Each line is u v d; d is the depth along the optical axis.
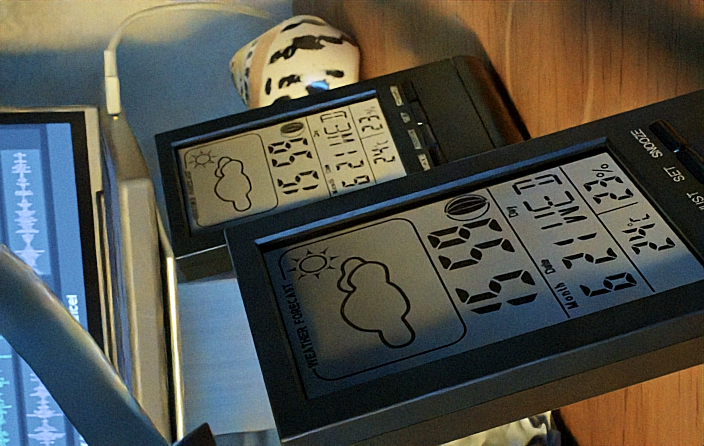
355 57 0.645
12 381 0.745
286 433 0.202
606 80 0.361
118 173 0.516
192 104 0.857
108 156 0.585
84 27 0.832
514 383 0.206
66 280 0.728
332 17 0.718
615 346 0.206
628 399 0.364
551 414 0.414
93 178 0.713
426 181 0.255
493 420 0.211
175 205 0.414
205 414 0.756
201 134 0.439
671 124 0.254
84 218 0.719
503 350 0.208
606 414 0.381
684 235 0.225
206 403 0.754
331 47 0.641
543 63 0.407
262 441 0.906
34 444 0.755
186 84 0.854
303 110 0.441
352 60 0.642
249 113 0.443
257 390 0.760
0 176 0.713
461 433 0.211
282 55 0.638
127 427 0.111
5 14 0.820
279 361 0.217
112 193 0.572
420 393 0.203
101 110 0.690
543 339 0.208
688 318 0.207
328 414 0.203
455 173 0.255
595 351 0.206
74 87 0.837
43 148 0.708
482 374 0.204
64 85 0.835
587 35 0.371
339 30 0.657
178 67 0.851
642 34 0.336
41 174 0.712
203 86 0.856
